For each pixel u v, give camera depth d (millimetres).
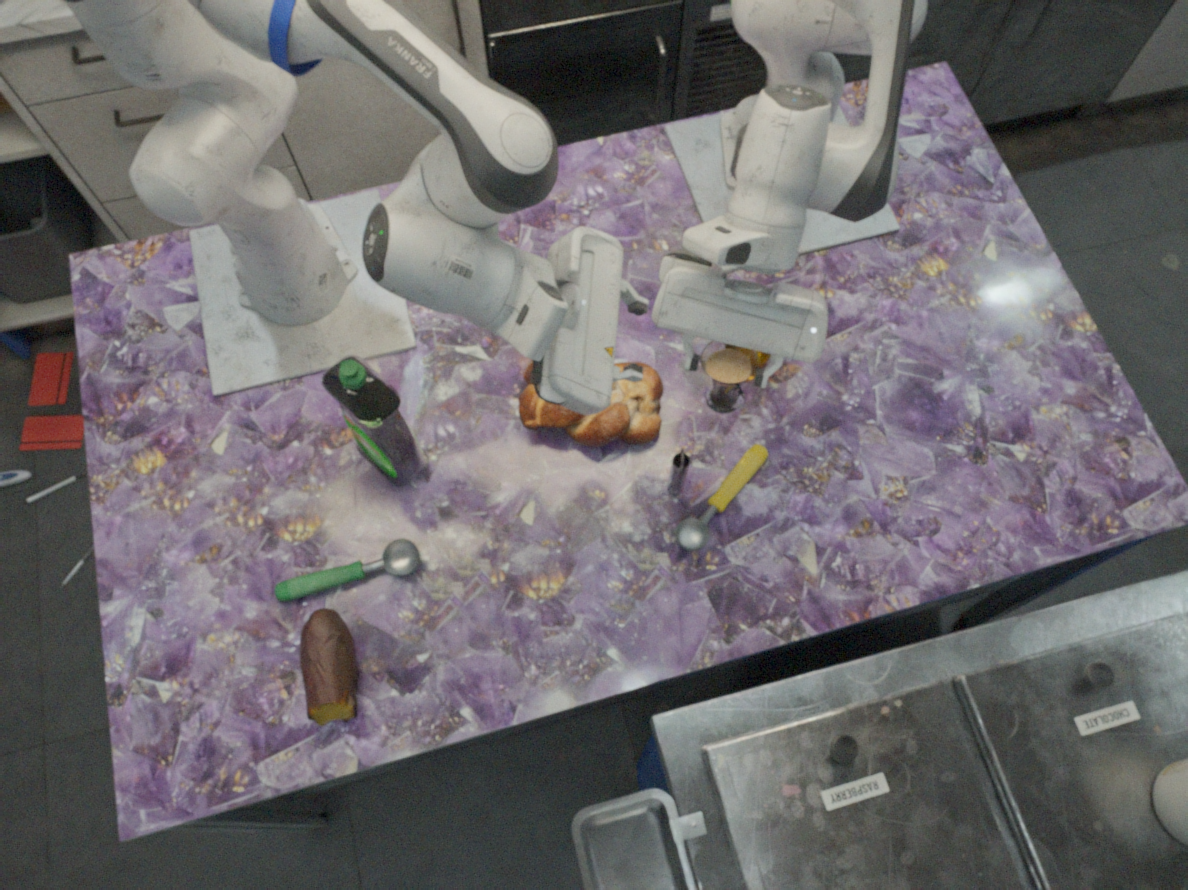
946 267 1460
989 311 1430
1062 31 2138
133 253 1445
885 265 1459
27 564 2044
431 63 766
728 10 1820
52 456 2143
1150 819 1012
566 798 1876
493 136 779
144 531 1272
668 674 1209
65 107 1627
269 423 1337
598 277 972
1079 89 2360
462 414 1348
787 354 1037
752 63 2030
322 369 1366
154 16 919
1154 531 1296
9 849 1823
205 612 1230
